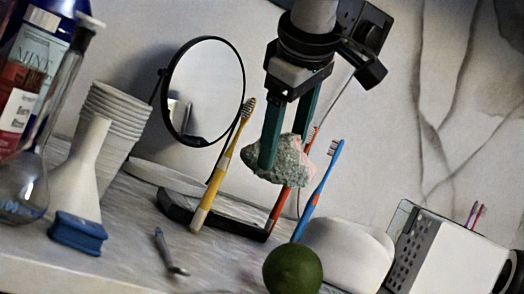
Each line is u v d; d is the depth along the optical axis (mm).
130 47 1306
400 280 1265
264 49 1452
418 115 1723
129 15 1289
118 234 837
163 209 1088
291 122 1536
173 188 1262
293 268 849
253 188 1533
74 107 1283
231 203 1443
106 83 1302
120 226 876
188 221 1046
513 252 1715
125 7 1281
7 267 617
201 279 813
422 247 1247
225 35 1399
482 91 1814
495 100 1848
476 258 1258
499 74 1829
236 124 1372
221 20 1385
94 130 785
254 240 1177
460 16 1704
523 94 1897
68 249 702
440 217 1301
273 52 942
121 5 1276
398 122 1695
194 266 853
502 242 2025
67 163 786
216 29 1385
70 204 768
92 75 1284
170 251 869
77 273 653
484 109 1836
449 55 1721
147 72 1337
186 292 741
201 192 1313
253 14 1418
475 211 1829
